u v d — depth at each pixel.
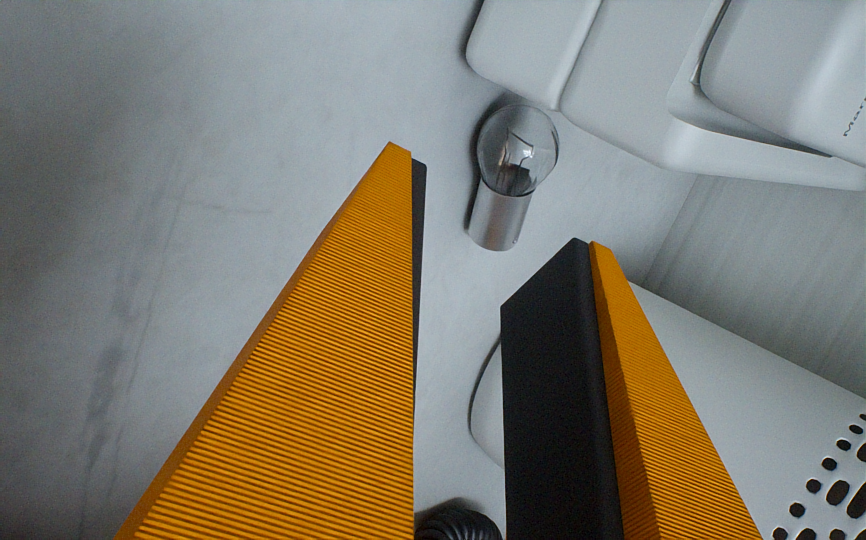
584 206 0.330
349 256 0.065
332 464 0.052
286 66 0.188
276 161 0.200
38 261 0.167
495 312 0.319
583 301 0.081
